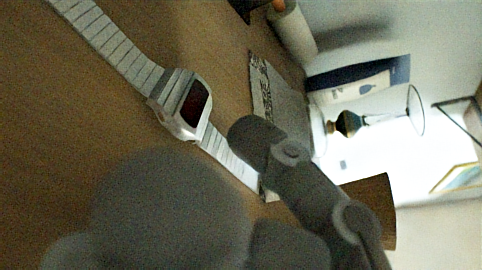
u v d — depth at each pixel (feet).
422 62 1.282
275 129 0.283
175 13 0.403
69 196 0.198
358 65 1.133
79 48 0.230
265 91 0.706
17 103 0.165
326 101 1.298
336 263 0.184
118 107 0.272
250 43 0.707
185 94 0.331
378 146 2.522
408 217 6.014
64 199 0.192
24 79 0.172
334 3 1.046
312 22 1.179
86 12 0.235
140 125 0.300
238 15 0.670
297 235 0.166
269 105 0.713
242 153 0.287
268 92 0.728
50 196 0.180
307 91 1.298
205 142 0.412
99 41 0.250
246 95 0.608
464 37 1.020
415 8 0.957
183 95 0.327
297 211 0.223
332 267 0.187
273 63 0.876
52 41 0.200
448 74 1.320
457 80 1.349
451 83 1.392
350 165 3.170
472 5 0.835
